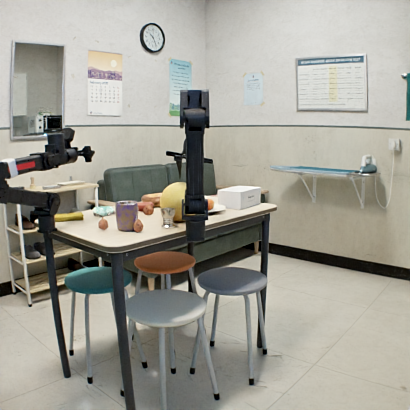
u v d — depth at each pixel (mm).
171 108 3542
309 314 2310
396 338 1918
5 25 2243
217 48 3687
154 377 1674
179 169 1409
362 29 2718
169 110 3527
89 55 2808
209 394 1549
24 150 2527
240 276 1724
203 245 2954
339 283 2802
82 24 2708
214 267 3236
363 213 2973
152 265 1876
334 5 2828
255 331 2122
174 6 3388
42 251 2488
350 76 2857
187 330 2144
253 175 3633
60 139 1295
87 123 2896
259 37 3357
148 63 3265
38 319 2192
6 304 2365
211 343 1960
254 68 3449
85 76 2815
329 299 2521
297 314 2319
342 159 3032
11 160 1090
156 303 1435
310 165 3233
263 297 1883
